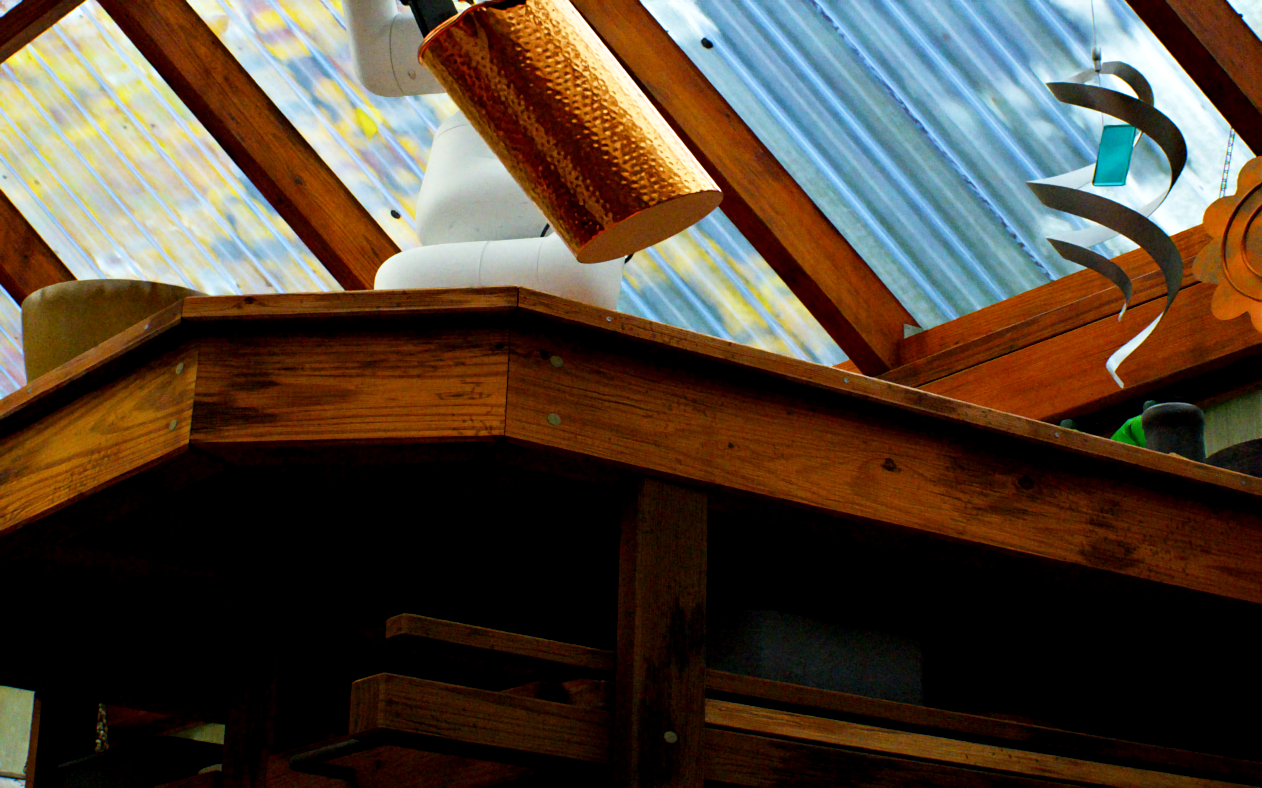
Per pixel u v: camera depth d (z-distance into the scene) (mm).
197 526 1742
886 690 1632
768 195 3080
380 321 1518
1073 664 2141
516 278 2071
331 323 1522
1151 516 1745
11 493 1664
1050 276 3006
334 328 1525
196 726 4150
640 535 1504
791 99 3066
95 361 1593
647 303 3353
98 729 4077
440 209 2163
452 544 1852
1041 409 2852
